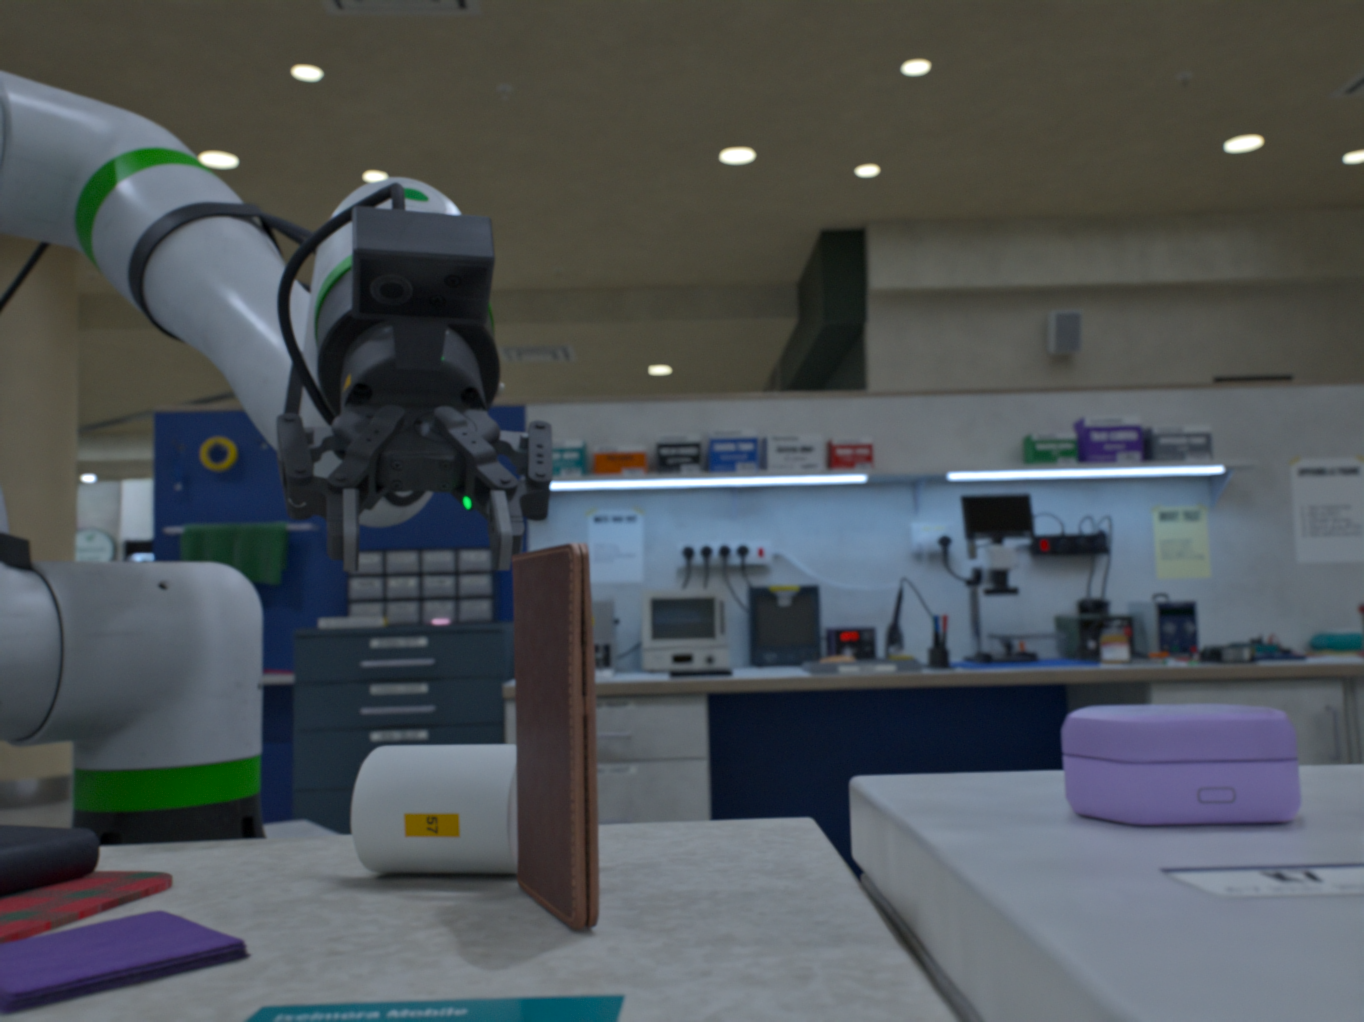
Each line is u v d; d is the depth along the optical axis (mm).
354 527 565
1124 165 7030
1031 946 234
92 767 972
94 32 5193
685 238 8116
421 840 434
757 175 6988
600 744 2878
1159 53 5628
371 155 6556
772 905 389
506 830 427
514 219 7644
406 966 335
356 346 681
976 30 5333
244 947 349
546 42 5323
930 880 319
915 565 3528
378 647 3044
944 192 7372
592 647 367
